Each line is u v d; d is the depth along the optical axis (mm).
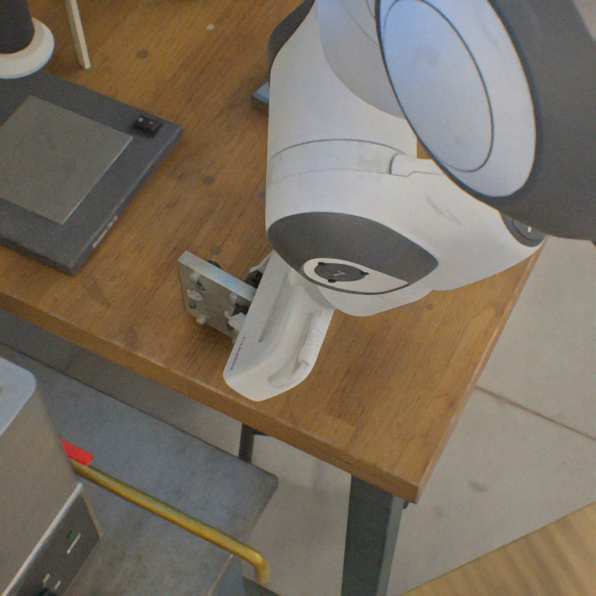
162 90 1139
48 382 998
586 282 2036
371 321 977
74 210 1022
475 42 254
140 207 1050
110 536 914
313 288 828
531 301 2011
